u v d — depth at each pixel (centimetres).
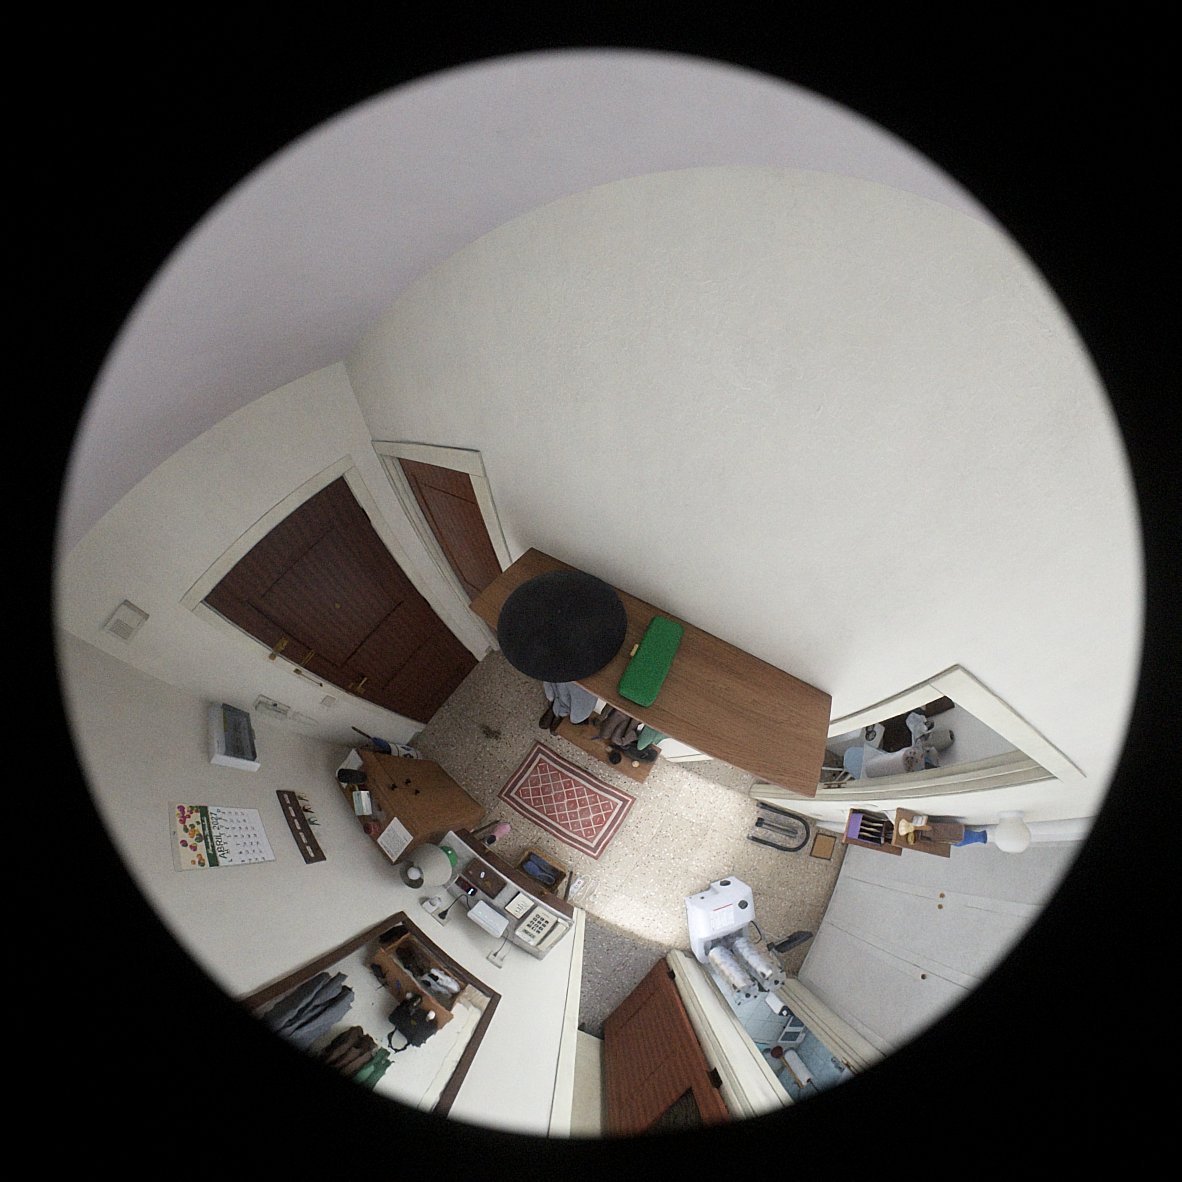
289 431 42.4
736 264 9.2
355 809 65.1
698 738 35.8
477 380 33.2
